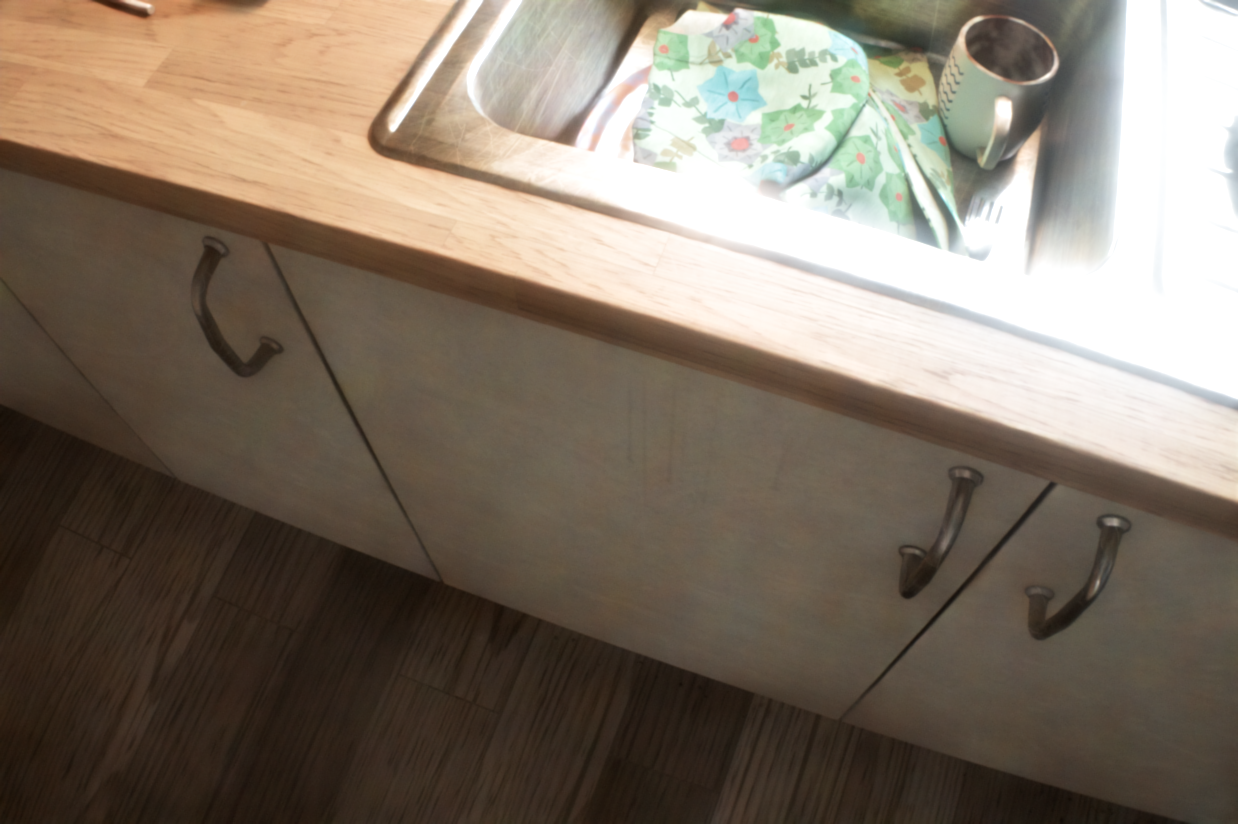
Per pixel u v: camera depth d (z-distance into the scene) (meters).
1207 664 0.670
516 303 0.543
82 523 1.447
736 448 0.646
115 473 1.485
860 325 0.504
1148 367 0.485
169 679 1.335
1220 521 0.470
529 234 0.536
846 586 0.781
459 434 0.795
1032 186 0.762
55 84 0.612
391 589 1.392
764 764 1.270
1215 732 0.781
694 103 0.713
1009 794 1.236
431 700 1.320
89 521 1.449
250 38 0.620
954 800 1.237
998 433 0.482
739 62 0.714
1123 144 0.561
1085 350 0.491
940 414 0.487
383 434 0.858
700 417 0.628
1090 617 0.673
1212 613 0.602
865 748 1.274
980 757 1.086
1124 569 0.596
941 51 0.822
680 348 0.523
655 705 1.311
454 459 0.847
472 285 0.543
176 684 1.332
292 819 1.246
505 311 0.555
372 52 0.607
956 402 0.483
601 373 0.625
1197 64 0.602
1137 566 0.587
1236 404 0.476
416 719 1.308
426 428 0.810
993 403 0.482
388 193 0.552
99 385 1.069
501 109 0.648
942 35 0.808
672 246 0.529
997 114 0.691
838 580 0.776
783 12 0.843
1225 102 0.586
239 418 0.972
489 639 1.357
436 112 0.577
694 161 0.678
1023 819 1.219
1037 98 0.702
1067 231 0.637
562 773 1.272
